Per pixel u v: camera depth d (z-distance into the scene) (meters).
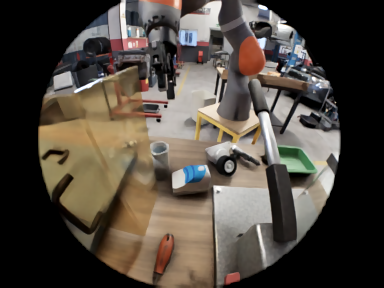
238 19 0.544
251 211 0.296
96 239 0.224
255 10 6.496
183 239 0.258
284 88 1.762
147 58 1.918
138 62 1.947
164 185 0.359
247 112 0.864
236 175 0.397
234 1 0.477
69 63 2.706
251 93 0.288
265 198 0.323
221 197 0.324
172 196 0.335
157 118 2.265
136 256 0.225
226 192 0.336
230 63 0.773
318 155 1.815
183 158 0.443
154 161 0.311
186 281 0.196
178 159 0.438
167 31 0.298
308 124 2.459
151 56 0.267
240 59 0.663
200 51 7.624
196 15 7.063
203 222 0.287
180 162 0.428
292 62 4.956
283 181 0.178
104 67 2.020
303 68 3.956
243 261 0.190
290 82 1.660
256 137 1.041
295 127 2.458
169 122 2.341
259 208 0.302
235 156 0.458
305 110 3.248
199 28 7.500
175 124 2.298
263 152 0.486
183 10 0.417
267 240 0.161
